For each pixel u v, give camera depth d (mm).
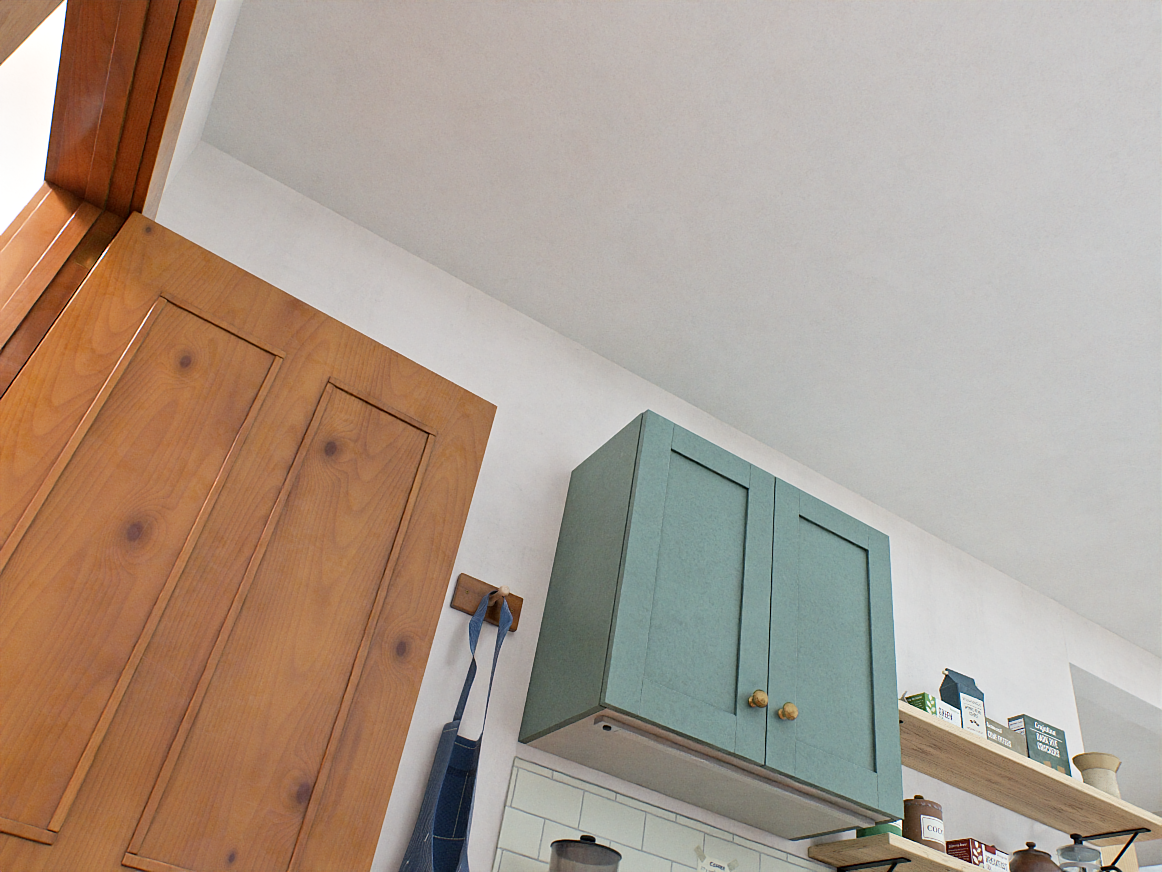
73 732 1282
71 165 1641
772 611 1877
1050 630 2937
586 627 1756
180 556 1464
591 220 2084
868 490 2717
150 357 1588
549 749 1810
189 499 1518
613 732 1641
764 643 1825
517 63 1805
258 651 1473
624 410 2390
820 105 1772
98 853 1237
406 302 2175
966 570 2850
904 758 2278
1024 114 1721
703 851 1897
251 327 1727
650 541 1793
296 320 1791
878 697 1922
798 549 2017
